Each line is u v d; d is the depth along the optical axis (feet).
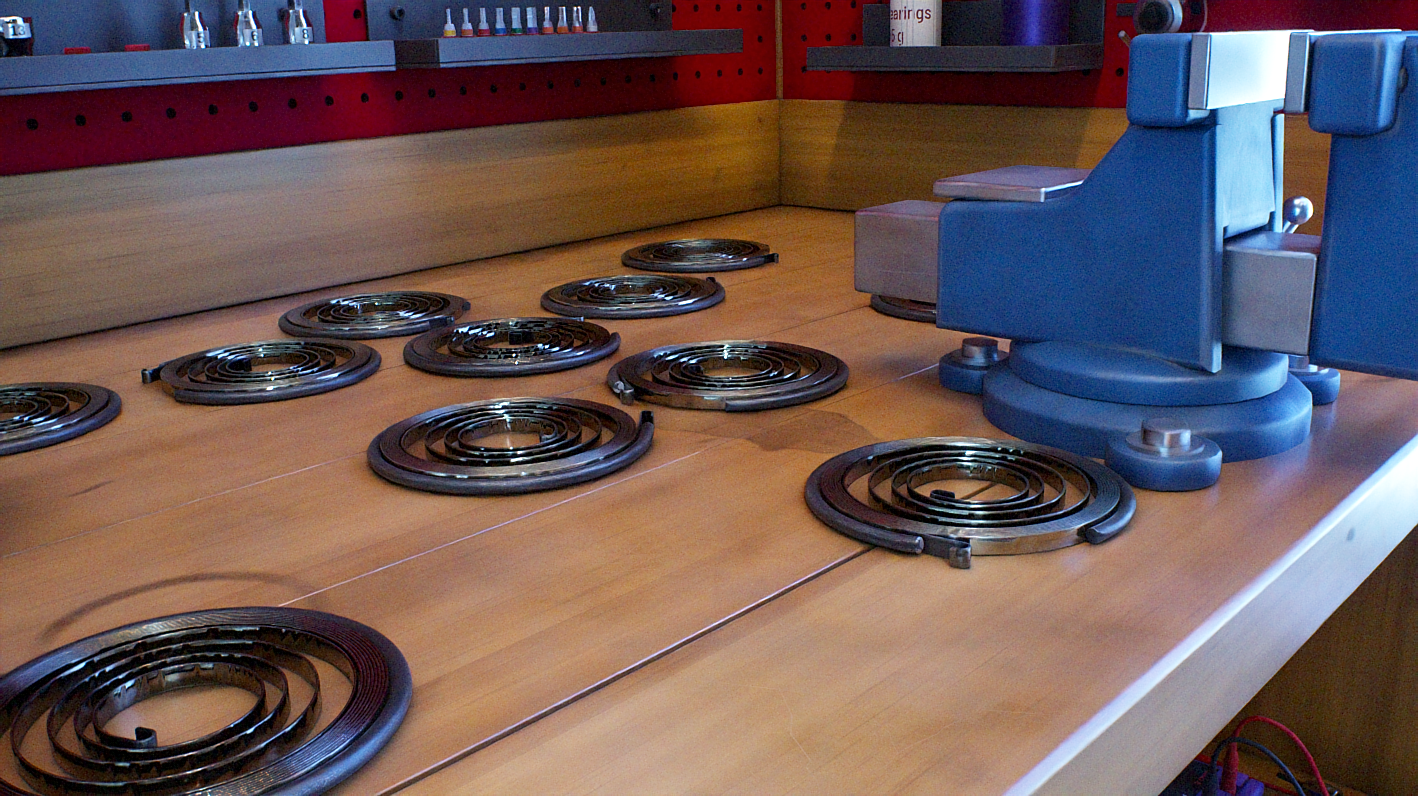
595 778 0.877
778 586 1.171
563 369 1.942
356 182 2.623
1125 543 1.242
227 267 2.448
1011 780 0.859
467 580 1.202
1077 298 1.545
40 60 1.918
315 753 0.877
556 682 1.009
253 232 2.475
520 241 2.967
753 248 2.886
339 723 0.916
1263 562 1.188
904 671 1.010
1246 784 2.953
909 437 1.580
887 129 3.333
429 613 1.135
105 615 1.145
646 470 1.489
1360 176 1.312
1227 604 1.109
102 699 0.955
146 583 1.211
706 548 1.261
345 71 2.304
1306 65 1.264
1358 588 3.005
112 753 0.889
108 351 2.144
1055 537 1.228
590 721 0.950
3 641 1.097
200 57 2.102
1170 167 1.430
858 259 1.818
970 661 1.023
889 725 0.933
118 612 1.150
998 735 0.915
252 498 1.432
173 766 0.876
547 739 0.927
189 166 2.357
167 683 1.005
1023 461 1.432
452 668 1.035
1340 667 3.076
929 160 3.268
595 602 1.149
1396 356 1.328
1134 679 0.986
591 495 1.414
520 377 1.904
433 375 1.930
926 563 1.211
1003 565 1.201
